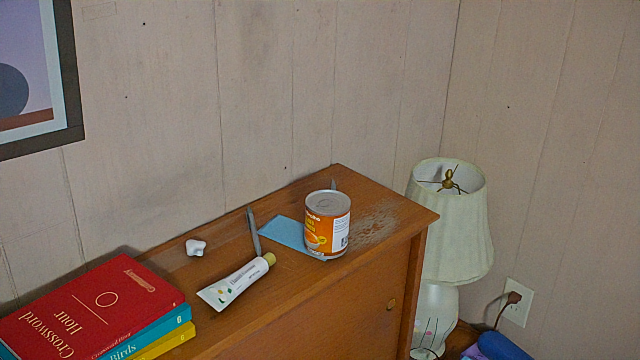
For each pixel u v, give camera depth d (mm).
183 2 849
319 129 1155
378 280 1082
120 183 893
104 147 851
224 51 931
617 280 1271
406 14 1203
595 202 1248
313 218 928
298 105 1090
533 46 1229
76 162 830
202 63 912
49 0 704
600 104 1171
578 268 1329
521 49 1250
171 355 786
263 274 913
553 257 1366
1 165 758
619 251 1246
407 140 1379
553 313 1417
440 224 1240
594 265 1299
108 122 841
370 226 1038
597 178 1227
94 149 841
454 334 1570
